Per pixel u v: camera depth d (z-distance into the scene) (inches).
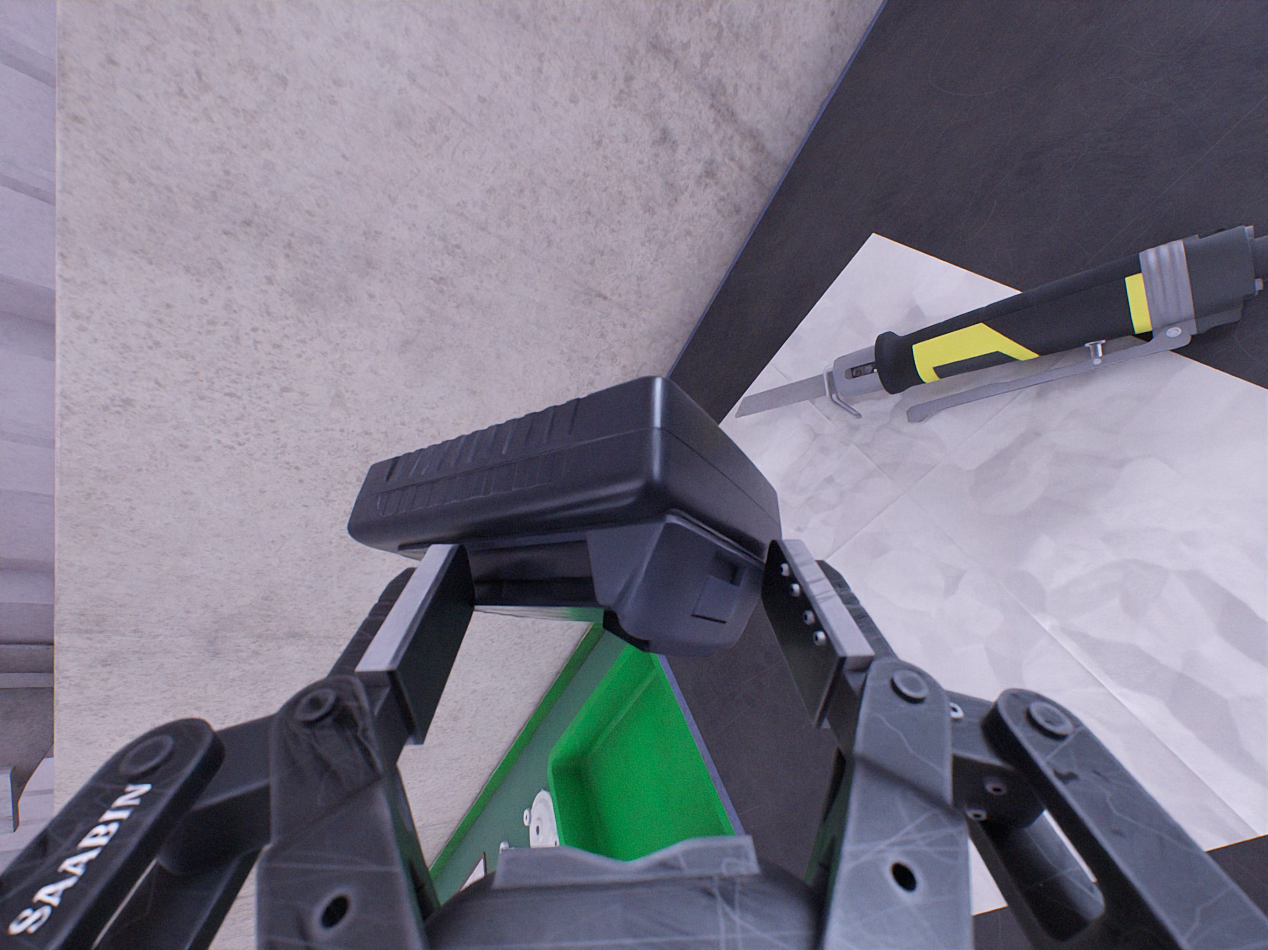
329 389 13.97
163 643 16.81
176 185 10.38
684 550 3.26
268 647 18.65
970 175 9.67
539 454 3.60
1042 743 2.47
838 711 3.17
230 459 14.07
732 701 11.33
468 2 10.41
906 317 10.05
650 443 2.98
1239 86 6.67
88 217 10.17
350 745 2.38
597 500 3.13
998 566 7.58
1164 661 5.90
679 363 17.19
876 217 11.40
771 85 13.65
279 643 18.74
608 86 12.23
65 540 13.68
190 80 9.59
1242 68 6.69
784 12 12.73
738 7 12.28
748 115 13.89
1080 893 2.48
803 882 2.01
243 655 18.43
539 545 4.05
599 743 23.92
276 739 2.40
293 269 12.00
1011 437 7.88
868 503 9.70
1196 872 1.97
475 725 27.56
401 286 13.11
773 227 14.63
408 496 4.57
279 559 16.59
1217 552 5.77
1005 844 2.68
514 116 11.87
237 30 9.44
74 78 9.05
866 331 10.80
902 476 9.26
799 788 9.41
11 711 20.69
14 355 15.57
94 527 13.77
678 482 3.04
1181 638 5.83
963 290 9.18
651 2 11.57
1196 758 5.52
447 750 28.00
